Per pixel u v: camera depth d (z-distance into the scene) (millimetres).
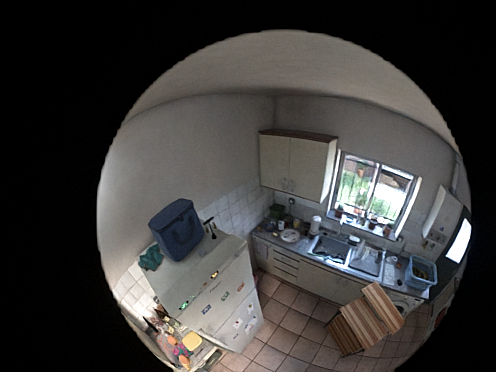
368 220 2060
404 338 1441
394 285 1468
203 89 659
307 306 2201
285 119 1701
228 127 1244
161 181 889
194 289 648
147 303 895
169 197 993
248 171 1724
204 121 1006
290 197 2295
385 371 963
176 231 722
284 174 1747
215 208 1471
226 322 992
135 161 638
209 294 747
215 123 1106
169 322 969
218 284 799
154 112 594
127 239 711
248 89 977
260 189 2050
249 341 1637
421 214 1412
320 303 2236
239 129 1366
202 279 700
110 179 465
